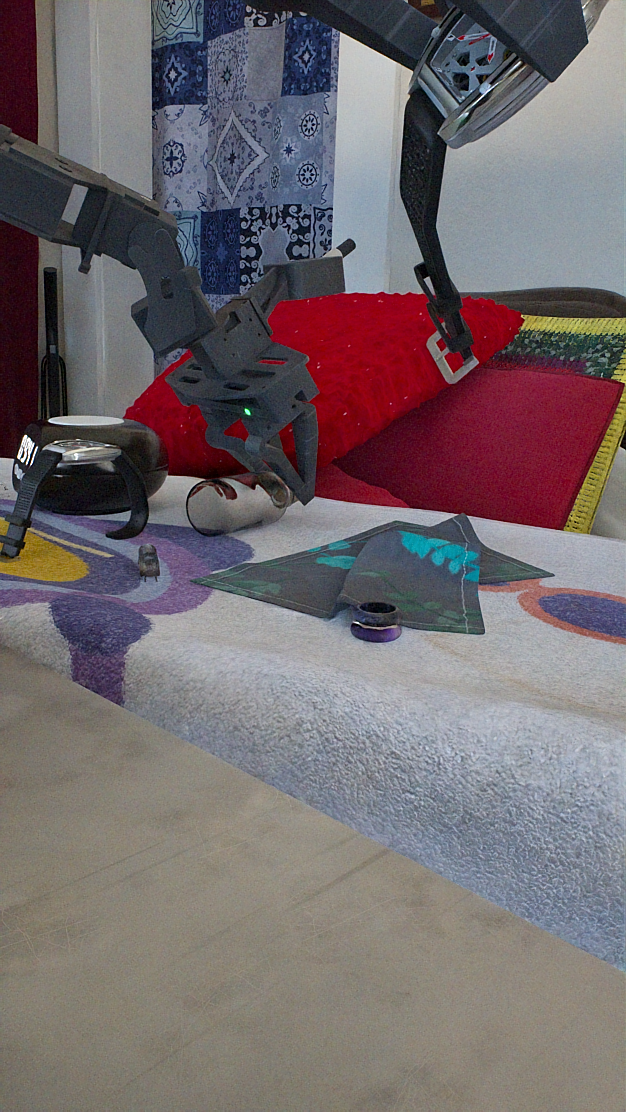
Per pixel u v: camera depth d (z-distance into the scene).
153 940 0.173
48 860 0.196
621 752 0.327
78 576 0.540
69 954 0.168
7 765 0.236
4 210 0.540
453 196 1.785
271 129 2.310
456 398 1.078
